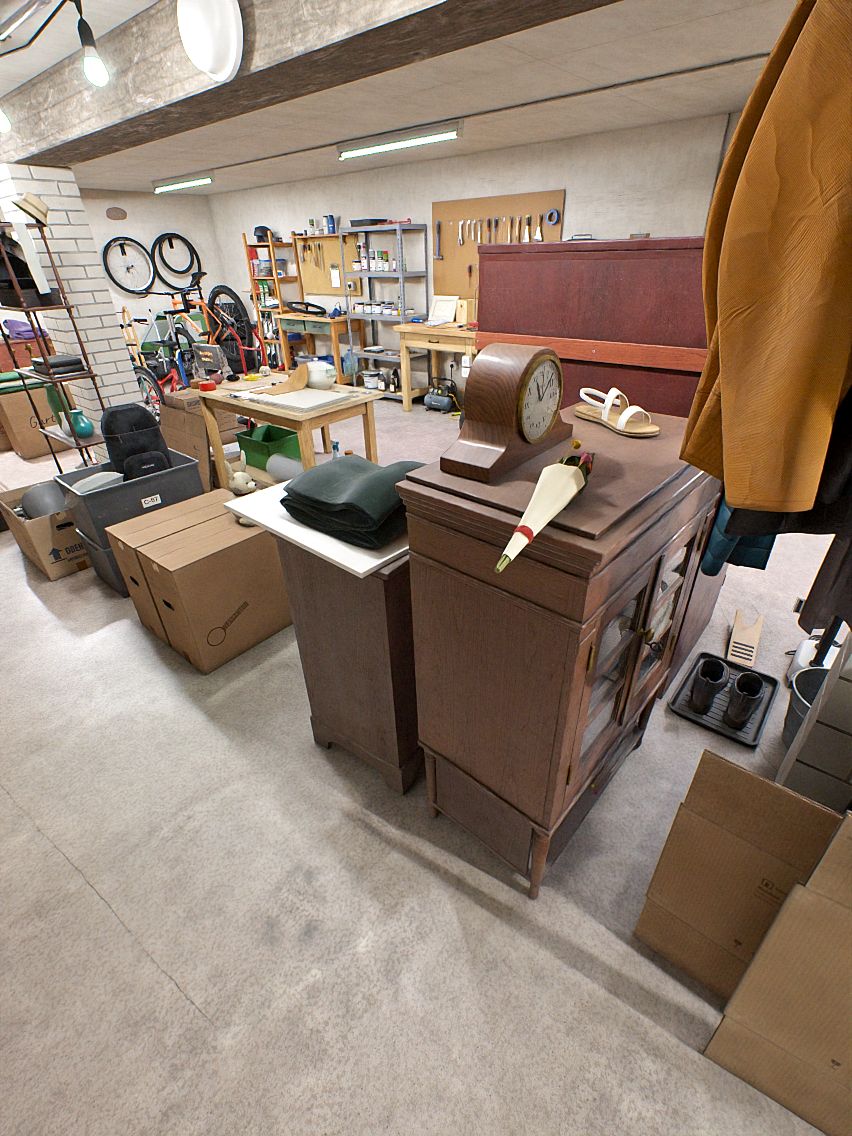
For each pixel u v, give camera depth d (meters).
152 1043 1.195
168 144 4.080
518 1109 1.088
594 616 0.926
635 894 1.443
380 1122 1.077
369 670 1.503
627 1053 1.160
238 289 7.884
